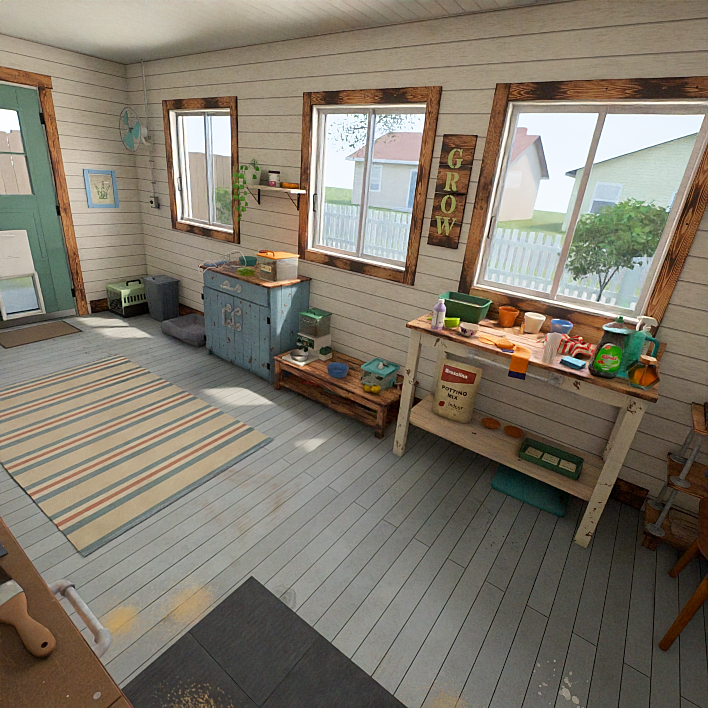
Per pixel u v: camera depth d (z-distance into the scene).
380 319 2.954
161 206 4.189
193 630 1.473
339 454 2.496
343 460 2.447
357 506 2.113
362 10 2.198
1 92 3.272
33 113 3.474
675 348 1.968
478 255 2.412
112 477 2.145
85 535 1.802
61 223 3.884
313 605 1.604
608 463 1.811
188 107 3.518
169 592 1.602
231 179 3.444
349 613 1.587
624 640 1.571
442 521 2.066
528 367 1.912
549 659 1.485
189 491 2.101
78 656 0.593
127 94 4.003
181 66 3.459
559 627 1.601
